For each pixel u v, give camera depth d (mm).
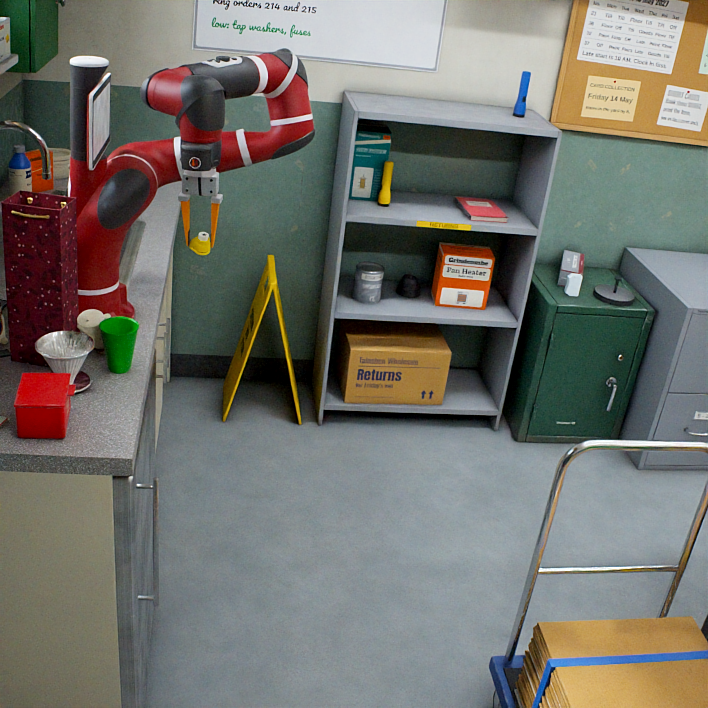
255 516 2899
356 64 3155
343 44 3112
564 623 2036
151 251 2477
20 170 2629
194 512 2877
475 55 3193
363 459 3276
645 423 3384
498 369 3551
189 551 2703
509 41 3183
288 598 2573
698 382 3269
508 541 2937
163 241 2556
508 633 2545
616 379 3434
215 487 3012
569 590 2745
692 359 3216
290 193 3351
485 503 3117
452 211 3242
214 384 3634
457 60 3194
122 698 1908
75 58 1799
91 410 1712
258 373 3696
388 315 3262
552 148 3067
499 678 2172
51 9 2700
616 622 2056
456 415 3645
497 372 3561
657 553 2962
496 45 3185
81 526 1644
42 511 1617
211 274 3463
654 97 3336
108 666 1825
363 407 3435
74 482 1596
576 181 3475
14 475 1573
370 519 2960
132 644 1833
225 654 2346
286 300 3557
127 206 1906
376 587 2662
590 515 3121
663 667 1935
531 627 2578
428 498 3105
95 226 1905
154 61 3058
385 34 3114
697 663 1955
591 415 3499
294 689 2267
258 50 3084
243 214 3366
